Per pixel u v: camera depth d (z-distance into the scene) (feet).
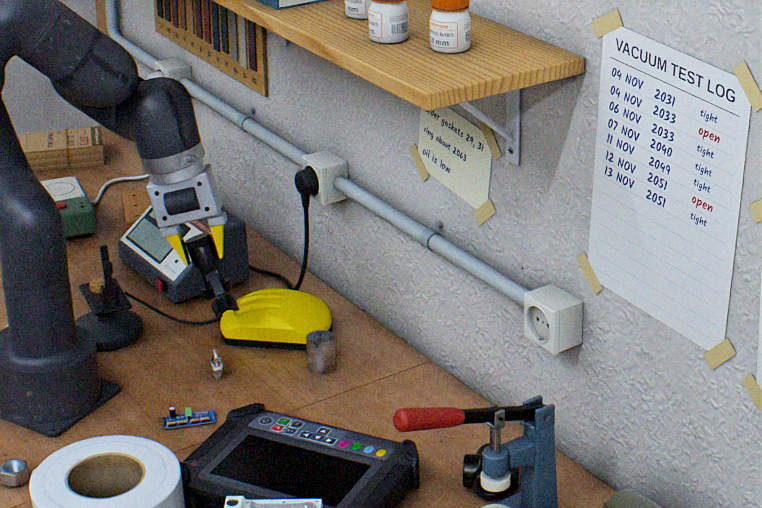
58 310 5.188
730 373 4.551
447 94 4.449
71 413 5.240
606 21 4.703
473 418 4.503
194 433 5.256
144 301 5.962
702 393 4.674
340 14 5.178
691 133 4.486
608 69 4.740
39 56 4.925
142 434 5.217
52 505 4.201
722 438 4.637
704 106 4.420
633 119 4.688
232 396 5.532
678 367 4.744
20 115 11.210
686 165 4.530
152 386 5.554
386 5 4.823
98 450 4.514
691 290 4.618
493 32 5.047
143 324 6.035
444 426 4.405
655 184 4.661
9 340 5.338
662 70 4.538
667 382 4.803
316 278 6.571
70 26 4.976
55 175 7.526
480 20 5.183
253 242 6.897
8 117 5.344
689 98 4.465
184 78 7.327
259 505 4.195
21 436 5.122
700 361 4.653
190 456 4.902
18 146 5.381
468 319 5.695
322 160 6.212
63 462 4.428
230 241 6.340
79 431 5.195
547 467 4.757
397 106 5.815
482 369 5.685
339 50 4.772
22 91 11.174
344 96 6.140
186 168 5.377
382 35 4.843
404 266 6.008
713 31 4.338
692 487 4.802
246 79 6.815
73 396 5.233
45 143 7.641
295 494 4.738
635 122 4.683
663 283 4.719
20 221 5.018
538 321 5.114
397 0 4.831
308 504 4.213
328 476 4.856
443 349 5.889
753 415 4.502
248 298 6.058
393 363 5.870
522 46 4.905
